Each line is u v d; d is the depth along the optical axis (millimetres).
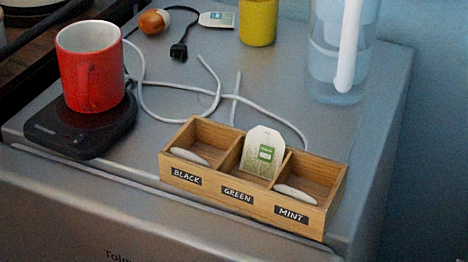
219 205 709
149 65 927
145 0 1147
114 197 701
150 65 927
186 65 933
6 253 792
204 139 770
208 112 829
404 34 1057
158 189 734
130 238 687
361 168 762
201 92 876
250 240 661
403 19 1045
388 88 913
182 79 901
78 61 746
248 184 667
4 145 765
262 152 722
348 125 833
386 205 1239
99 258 725
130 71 910
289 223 665
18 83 858
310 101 874
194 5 1097
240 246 653
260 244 657
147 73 908
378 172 807
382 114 858
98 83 767
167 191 730
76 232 717
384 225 1265
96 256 725
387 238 1278
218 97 853
